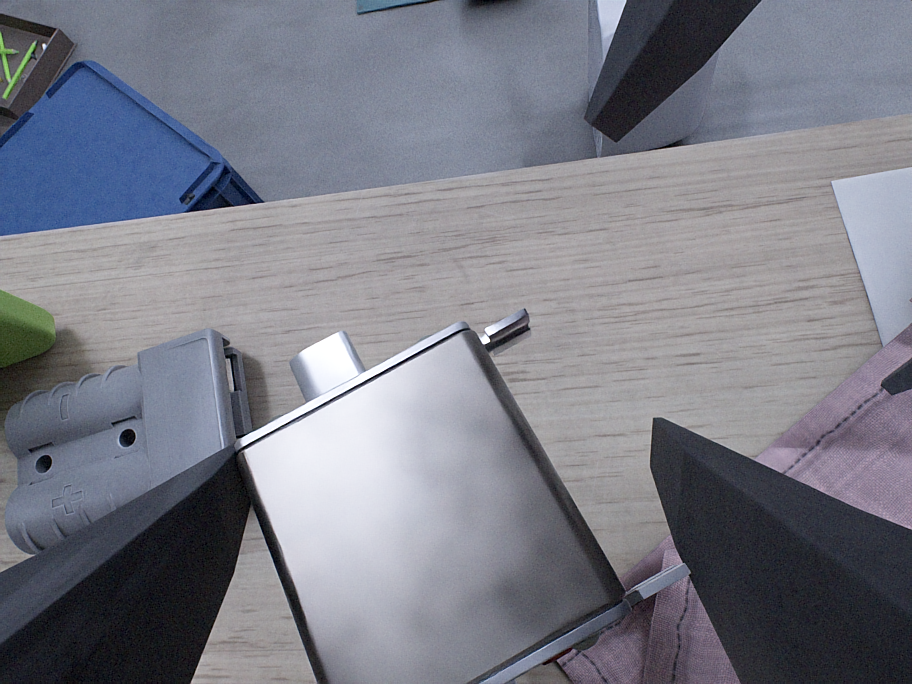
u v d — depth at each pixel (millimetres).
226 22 1551
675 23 83
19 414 224
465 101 1352
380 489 98
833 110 1190
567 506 93
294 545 97
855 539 70
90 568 73
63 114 1113
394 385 104
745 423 201
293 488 100
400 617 91
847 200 216
